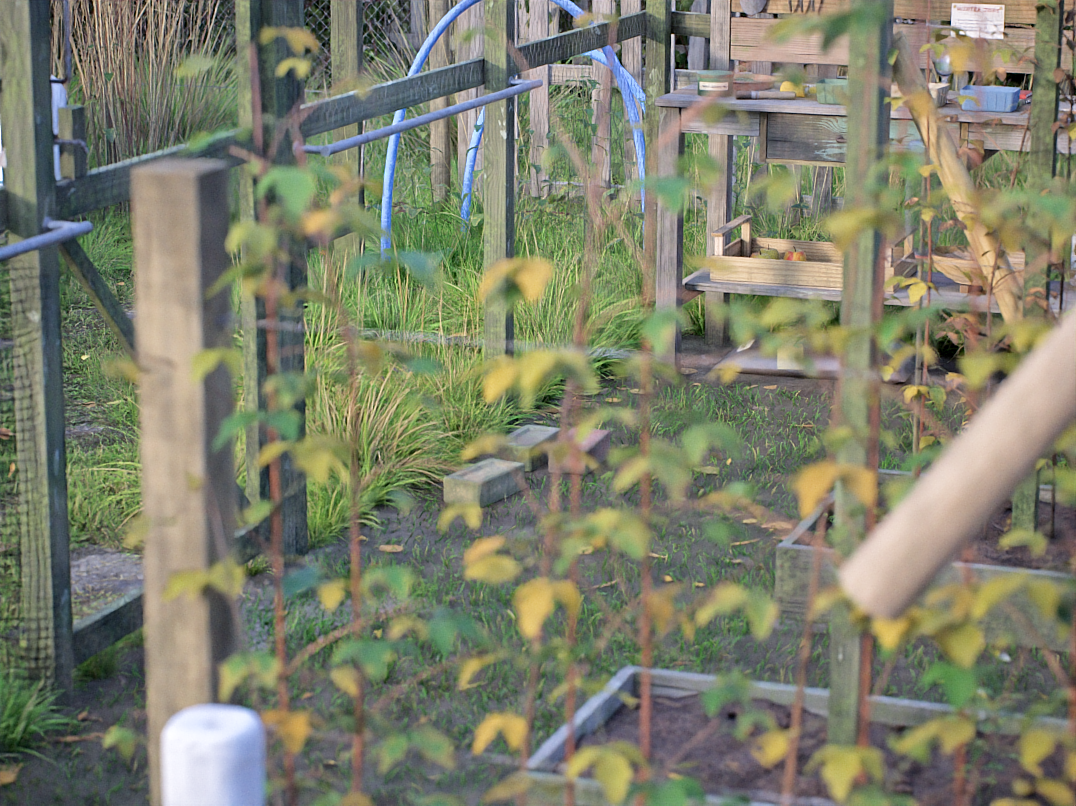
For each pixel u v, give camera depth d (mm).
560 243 8955
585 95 12338
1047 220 2514
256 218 5653
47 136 4773
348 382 2871
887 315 8256
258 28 5585
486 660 2841
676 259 7588
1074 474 2424
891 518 2282
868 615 2528
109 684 5140
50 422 4869
